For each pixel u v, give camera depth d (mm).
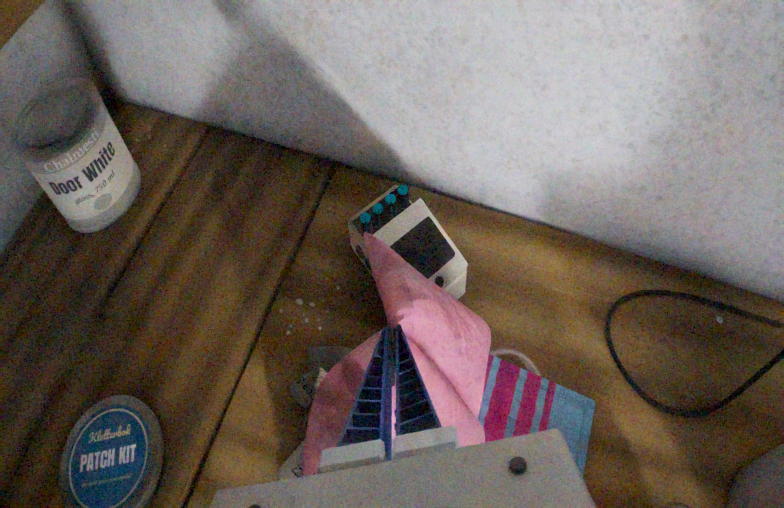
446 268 485
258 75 559
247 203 586
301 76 539
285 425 460
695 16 356
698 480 436
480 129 509
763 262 502
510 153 519
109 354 491
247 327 508
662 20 368
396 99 518
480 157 537
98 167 521
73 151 487
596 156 484
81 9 569
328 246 557
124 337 501
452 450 176
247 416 464
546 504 148
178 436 453
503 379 482
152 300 522
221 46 544
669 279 539
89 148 502
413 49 467
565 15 394
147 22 552
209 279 535
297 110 580
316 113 573
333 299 524
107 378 479
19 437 446
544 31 410
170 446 449
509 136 503
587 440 454
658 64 395
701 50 373
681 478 437
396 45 470
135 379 479
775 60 354
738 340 503
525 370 486
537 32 413
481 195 579
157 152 626
